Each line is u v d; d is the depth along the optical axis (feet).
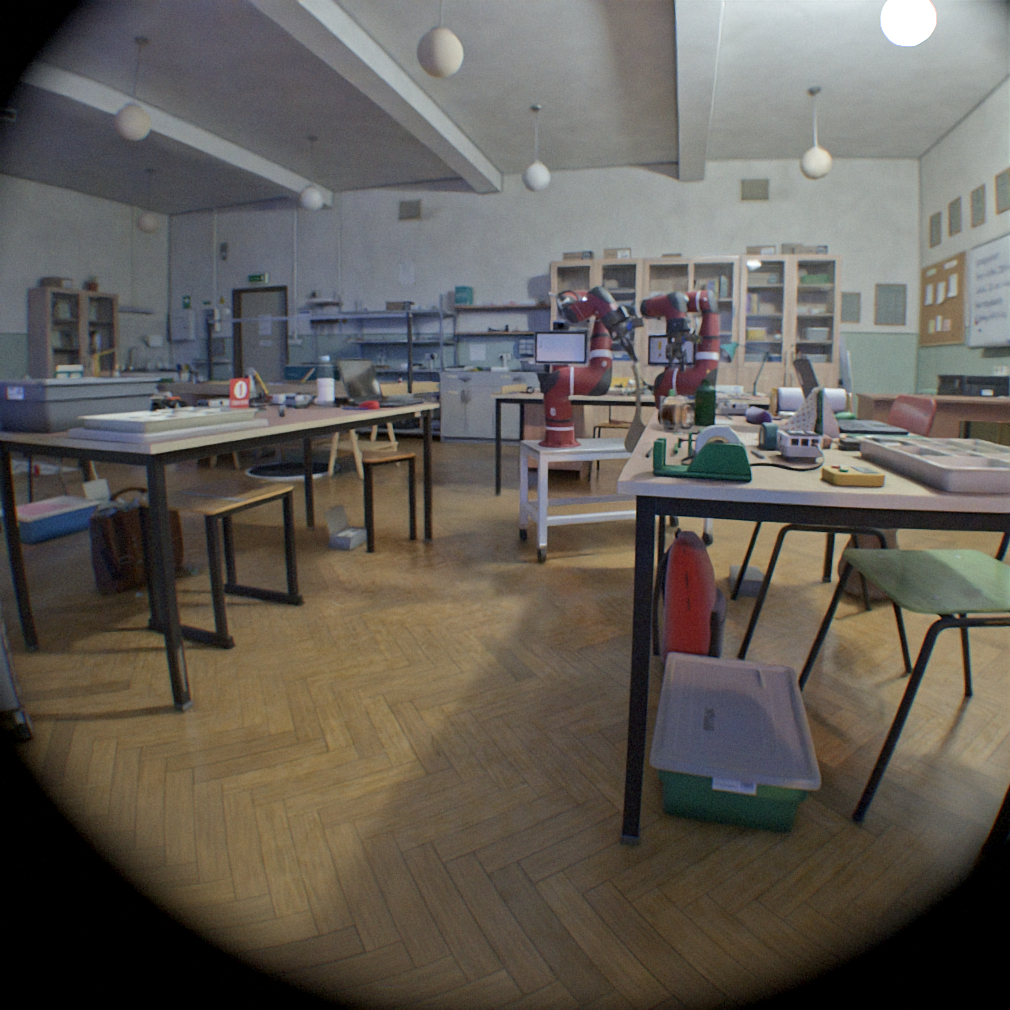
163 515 4.126
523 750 4.044
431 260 22.529
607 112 15.997
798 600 6.790
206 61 12.316
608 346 8.255
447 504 11.588
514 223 21.558
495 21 11.431
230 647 5.371
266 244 24.395
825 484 2.792
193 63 12.329
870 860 2.838
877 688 4.733
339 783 3.595
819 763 3.791
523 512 9.115
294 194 21.450
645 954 2.368
